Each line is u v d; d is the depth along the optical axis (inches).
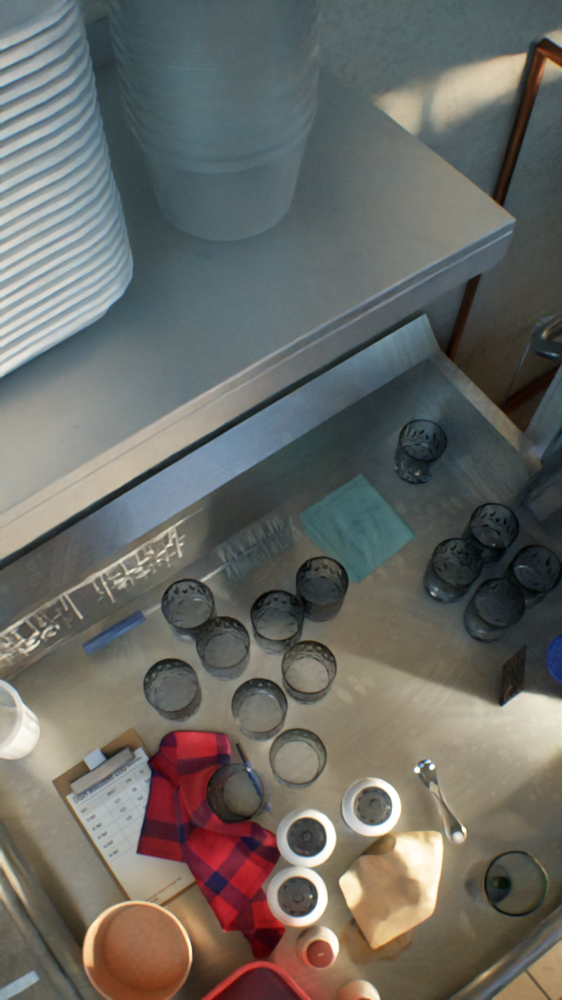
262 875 43.23
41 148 12.32
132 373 17.52
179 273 18.85
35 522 16.94
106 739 47.03
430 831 44.38
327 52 28.25
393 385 50.17
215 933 42.04
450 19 30.49
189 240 19.35
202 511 47.15
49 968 39.72
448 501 54.30
